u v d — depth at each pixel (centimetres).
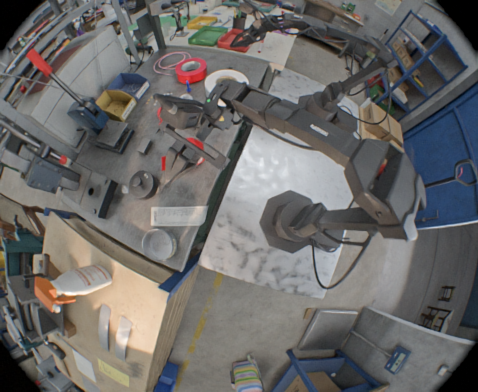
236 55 66.5
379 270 134.4
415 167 129.4
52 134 39.6
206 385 98.9
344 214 29.6
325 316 115.7
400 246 141.7
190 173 51.7
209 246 54.1
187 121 20.2
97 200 43.2
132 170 50.4
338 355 111.5
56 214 40.2
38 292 13.2
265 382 103.6
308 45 193.6
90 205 42.7
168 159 29.4
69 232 39.6
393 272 135.2
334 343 109.6
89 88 44.3
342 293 128.1
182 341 110.4
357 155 16.4
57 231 38.8
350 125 61.8
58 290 18.7
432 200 97.4
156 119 54.5
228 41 66.2
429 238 148.3
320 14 154.9
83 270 30.3
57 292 18.2
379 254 137.6
